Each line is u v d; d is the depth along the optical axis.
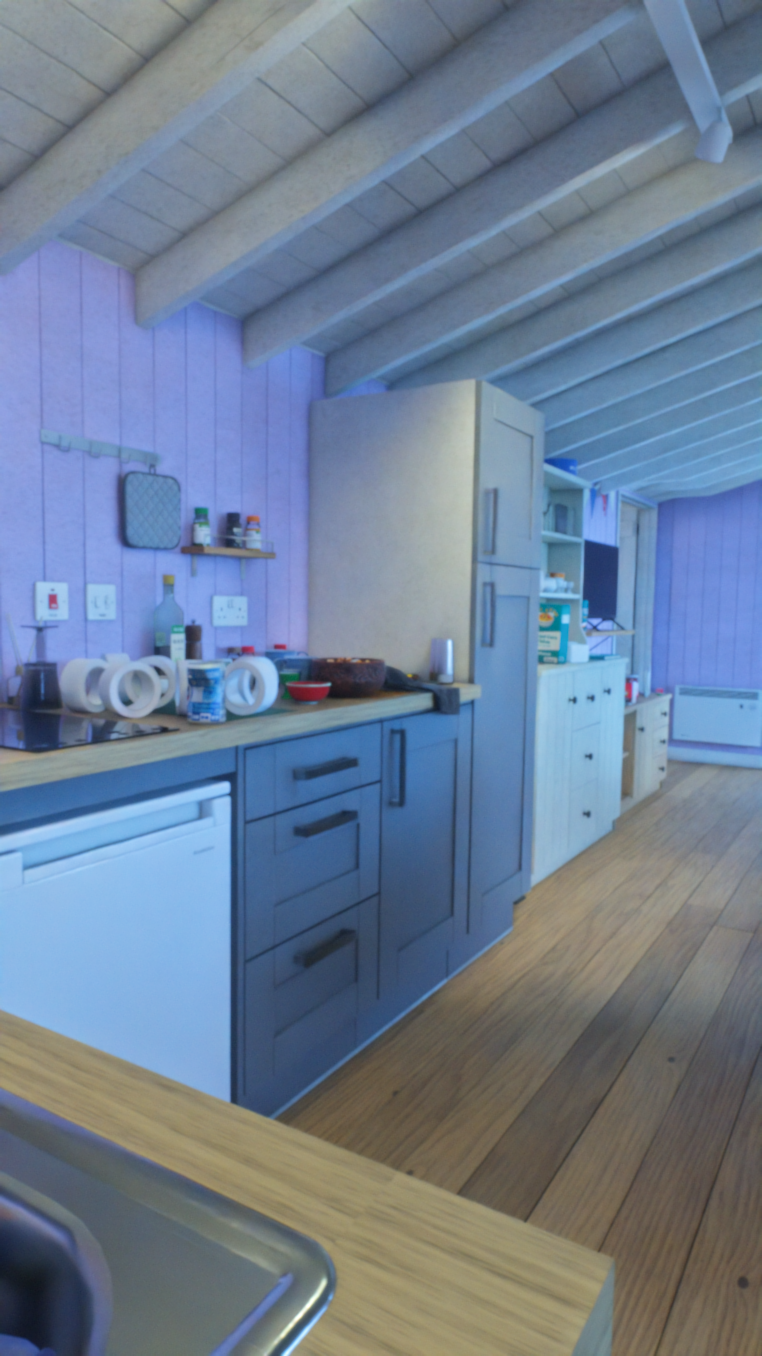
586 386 3.562
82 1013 1.344
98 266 2.014
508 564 2.656
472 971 2.674
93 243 1.961
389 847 2.130
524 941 2.920
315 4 1.328
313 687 1.901
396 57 1.627
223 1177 0.333
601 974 2.665
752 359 3.596
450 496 2.497
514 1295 0.278
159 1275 0.284
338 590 2.721
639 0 1.468
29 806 1.245
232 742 1.575
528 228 2.318
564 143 1.941
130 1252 0.294
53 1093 0.389
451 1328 0.265
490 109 1.649
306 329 2.338
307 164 1.826
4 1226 0.321
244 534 2.505
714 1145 1.821
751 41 1.733
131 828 1.448
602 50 1.732
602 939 2.949
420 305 2.599
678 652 6.449
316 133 1.777
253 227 1.910
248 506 2.513
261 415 2.539
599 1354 0.284
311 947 1.867
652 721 5.090
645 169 2.173
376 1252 0.296
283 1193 0.325
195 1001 1.563
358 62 1.617
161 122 1.501
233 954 1.663
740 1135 1.857
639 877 3.639
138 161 1.570
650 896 3.399
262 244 1.907
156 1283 0.280
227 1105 0.381
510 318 2.829
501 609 2.647
